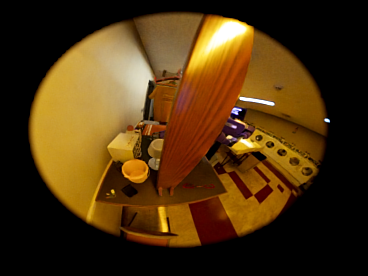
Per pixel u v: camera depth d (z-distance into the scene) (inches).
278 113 77.77
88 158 12.25
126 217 16.43
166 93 37.04
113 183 15.41
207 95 5.22
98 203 9.05
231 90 5.17
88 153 12.52
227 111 6.29
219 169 67.55
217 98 5.46
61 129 5.92
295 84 12.52
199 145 8.16
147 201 13.44
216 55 3.37
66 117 6.66
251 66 20.17
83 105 9.96
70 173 6.17
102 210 8.54
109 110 20.42
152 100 47.23
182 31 9.93
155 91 36.45
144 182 19.28
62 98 4.96
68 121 7.20
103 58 8.26
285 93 24.58
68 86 5.11
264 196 31.20
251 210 21.97
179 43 17.31
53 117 4.26
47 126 3.44
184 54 26.38
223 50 3.07
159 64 43.41
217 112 6.19
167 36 12.98
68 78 4.36
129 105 36.41
